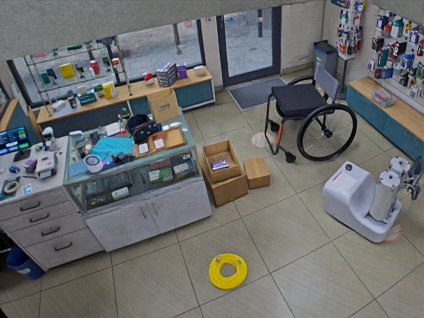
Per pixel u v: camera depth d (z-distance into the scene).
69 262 2.078
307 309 1.943
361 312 1.917
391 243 2.408
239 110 4.036
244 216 2.643
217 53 4.107
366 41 3.988
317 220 2.625
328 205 2.613
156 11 0.453
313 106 3.028
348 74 4.531
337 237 2.474
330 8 4.518
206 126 3.724
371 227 2.360
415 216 2.639
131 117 2.193
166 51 5.550
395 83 3.666
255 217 2.637
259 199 2.814
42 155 1.803
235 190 2.730
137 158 1.961
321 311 1.930
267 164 3.213
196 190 2.309
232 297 2.002
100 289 1.940
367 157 3.326
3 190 1.603
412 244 2.391
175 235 2.423
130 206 2.046
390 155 3.352
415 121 3.264
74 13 0.388
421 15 0.496
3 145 1.743
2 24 0.340
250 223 2.580
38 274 1.920
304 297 2.022
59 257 1.936
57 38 0.390
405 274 2.158
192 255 2.277
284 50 4.666
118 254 2.208
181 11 0.474
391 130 3.410
